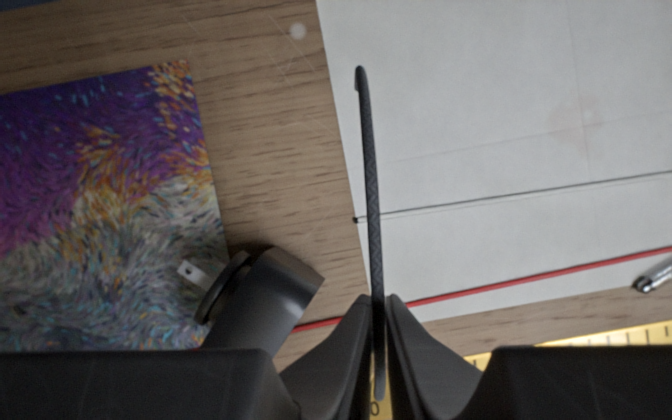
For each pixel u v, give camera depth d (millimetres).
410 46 292
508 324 307
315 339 309
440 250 303
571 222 300
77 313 308
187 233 303
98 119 297
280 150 298
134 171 299
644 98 293
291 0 290
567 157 297
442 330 308
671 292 304
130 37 293
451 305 306
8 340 310
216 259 304
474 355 308
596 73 292
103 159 299
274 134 297
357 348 100
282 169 299
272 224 303
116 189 300
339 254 304
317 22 291
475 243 302
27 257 305
